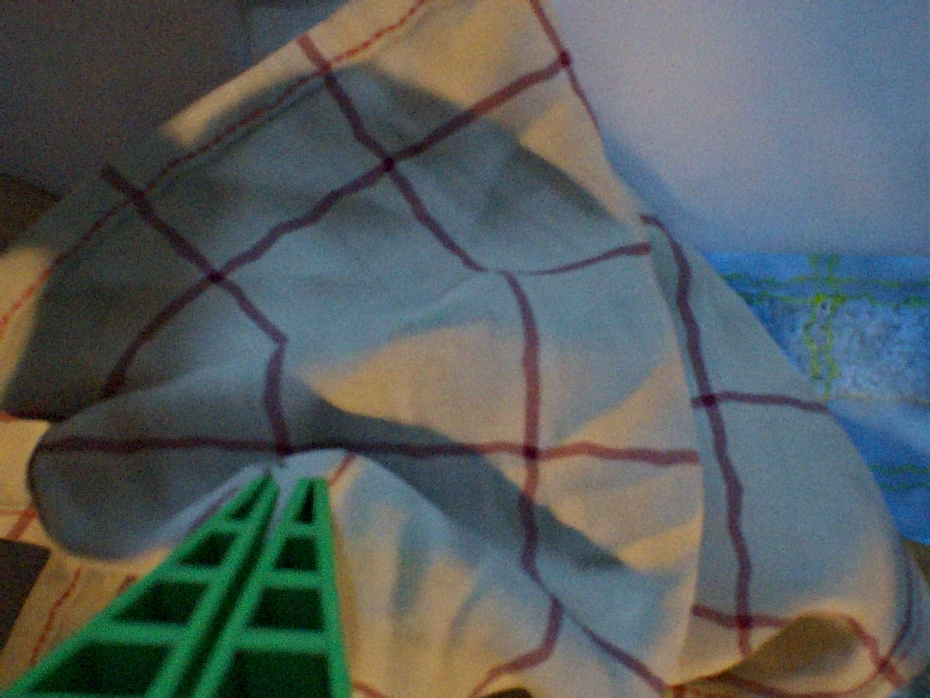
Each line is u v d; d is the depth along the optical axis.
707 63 0.143
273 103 0.124
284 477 0.092
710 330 0.134
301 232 0.134
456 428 0.109
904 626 0.119
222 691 0.063
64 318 0.114
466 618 0.099
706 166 0.144
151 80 0.147
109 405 0.108
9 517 0.130
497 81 0.128
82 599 0.143
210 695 0.060
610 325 0.116
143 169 0.115
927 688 0.145
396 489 0.102
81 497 0.105
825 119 0.142
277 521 0.088
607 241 0.130
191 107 0.117
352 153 0.133
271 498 0.089
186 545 0.079
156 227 0.121
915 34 0.141
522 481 0.114
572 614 0.107
